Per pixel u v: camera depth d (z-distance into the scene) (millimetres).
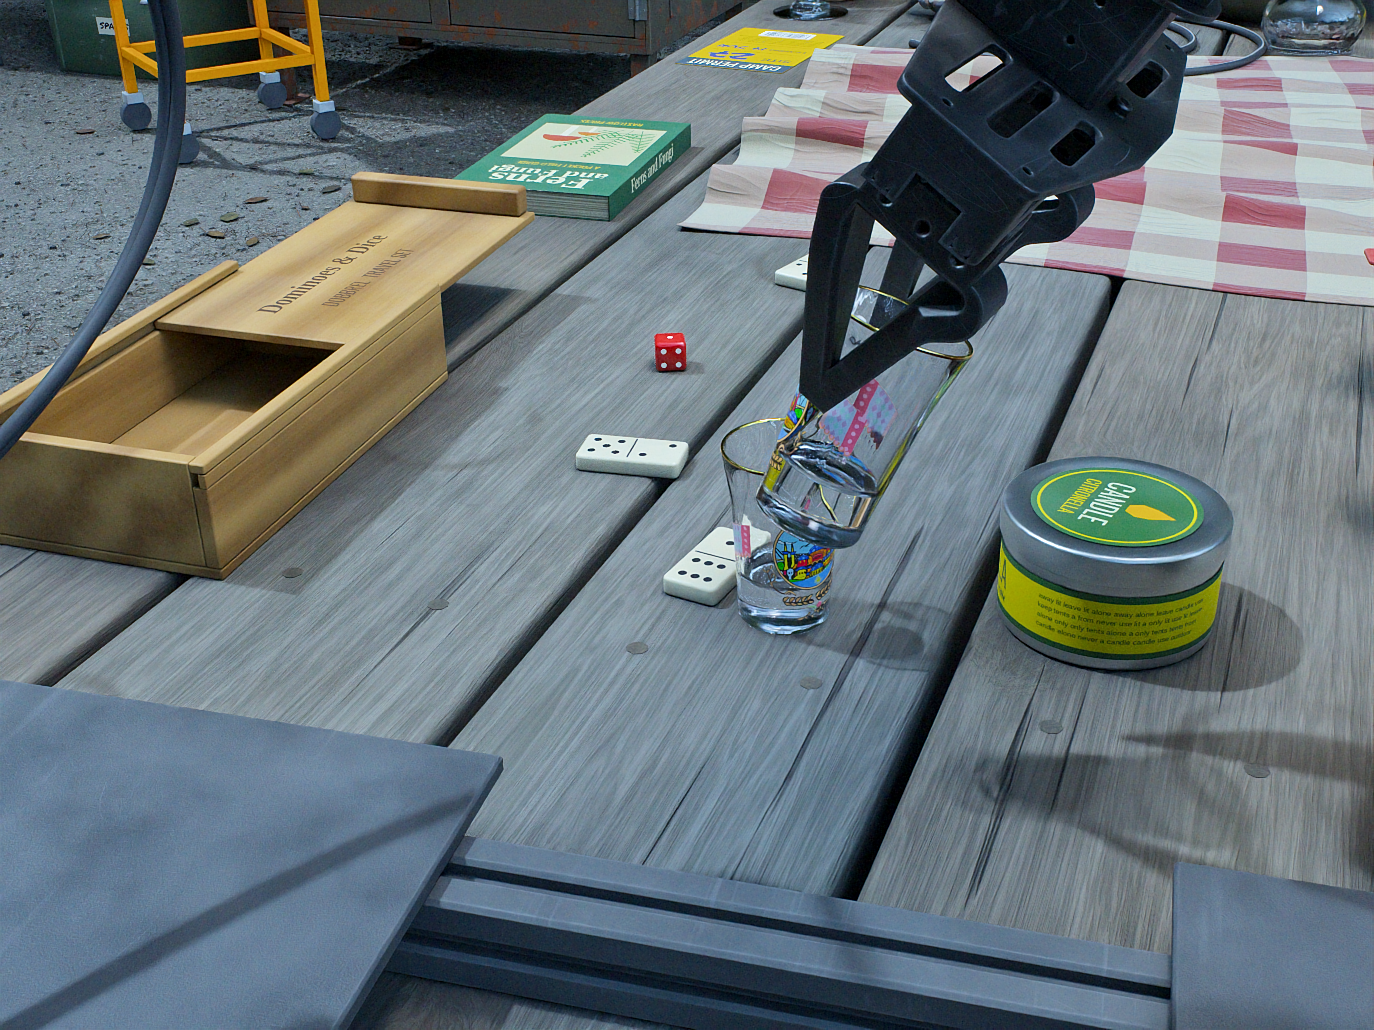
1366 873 501
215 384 824
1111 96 439
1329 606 635
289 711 583
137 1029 403
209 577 665
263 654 616
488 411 804
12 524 685
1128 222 1037
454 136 4004
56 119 4182
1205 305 913
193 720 516
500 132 4030
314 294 816
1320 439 763
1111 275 955
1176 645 595
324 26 4133
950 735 565
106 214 3488
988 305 423
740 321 903
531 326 901
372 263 855
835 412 486
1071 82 422
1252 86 1323
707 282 957
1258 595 643
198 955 425
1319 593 644
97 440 756
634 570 666
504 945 458
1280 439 764
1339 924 429
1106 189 1057
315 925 434
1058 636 598
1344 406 795
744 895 450
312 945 427
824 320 455
